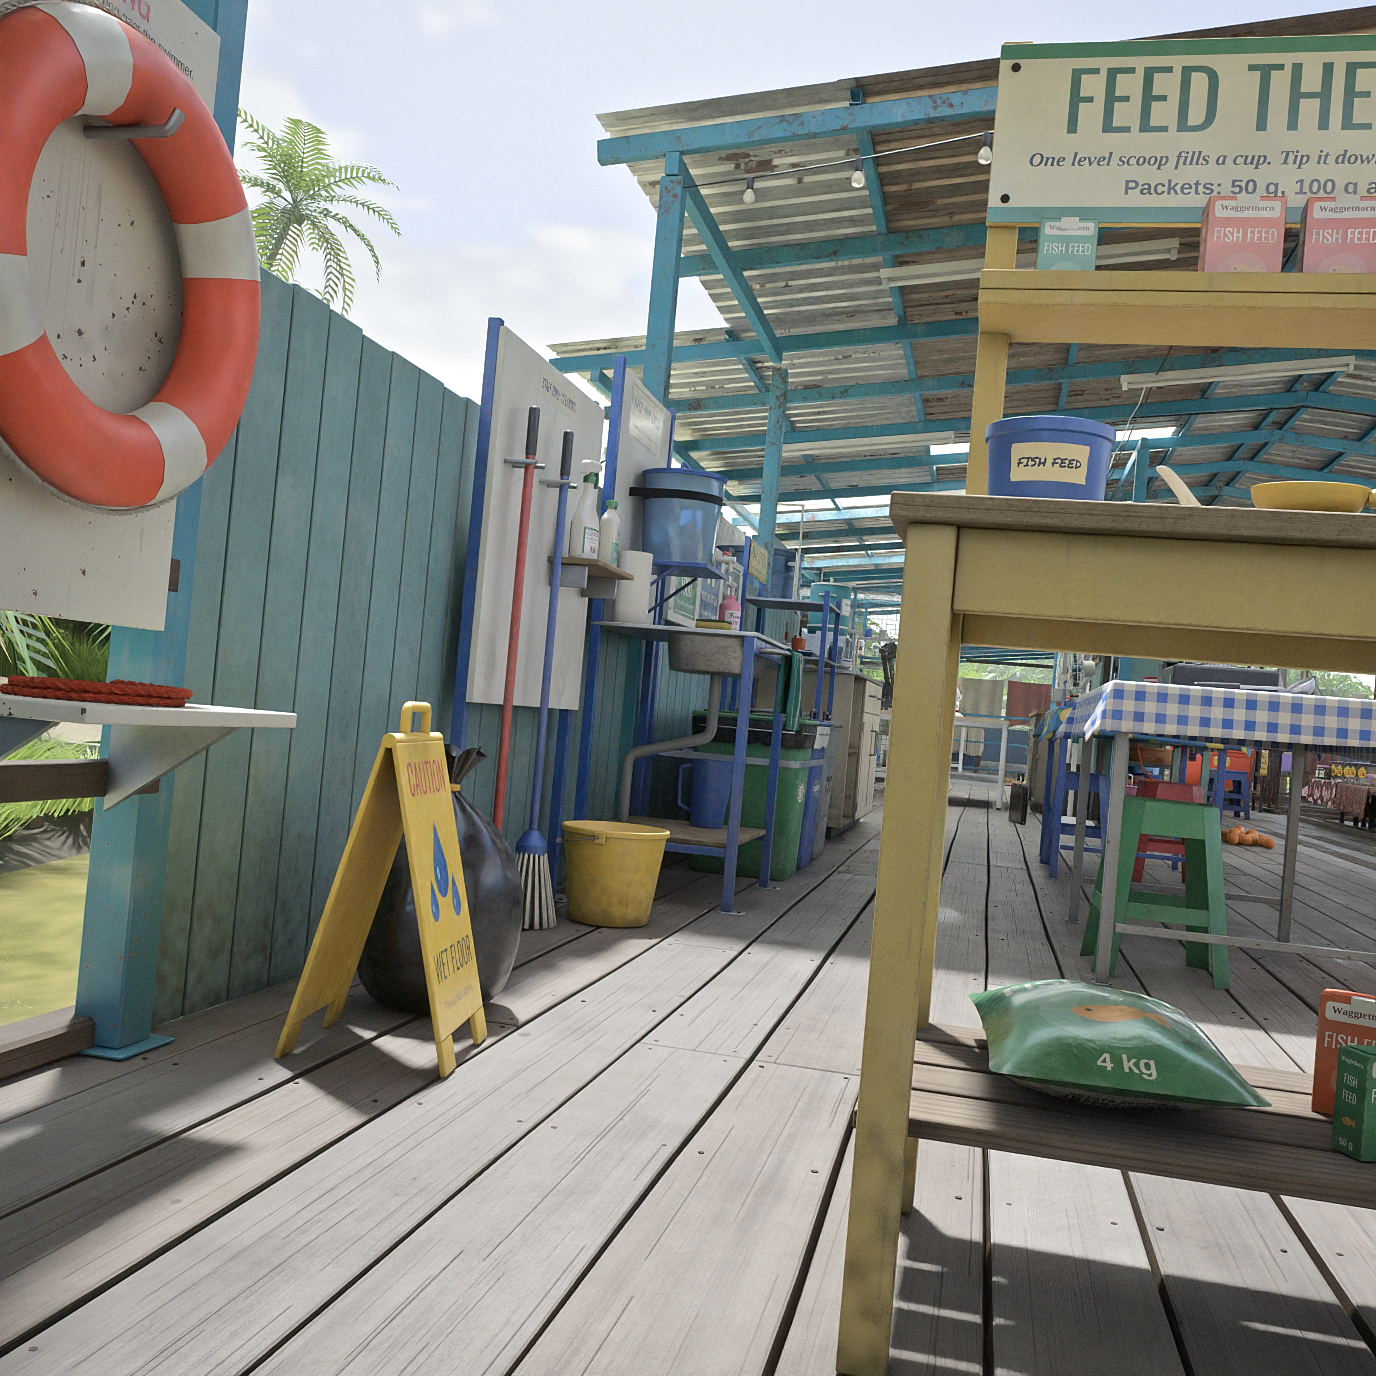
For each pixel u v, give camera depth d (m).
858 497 11.899
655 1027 2.412
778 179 5.180
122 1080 1.810
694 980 2.839
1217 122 1.540
